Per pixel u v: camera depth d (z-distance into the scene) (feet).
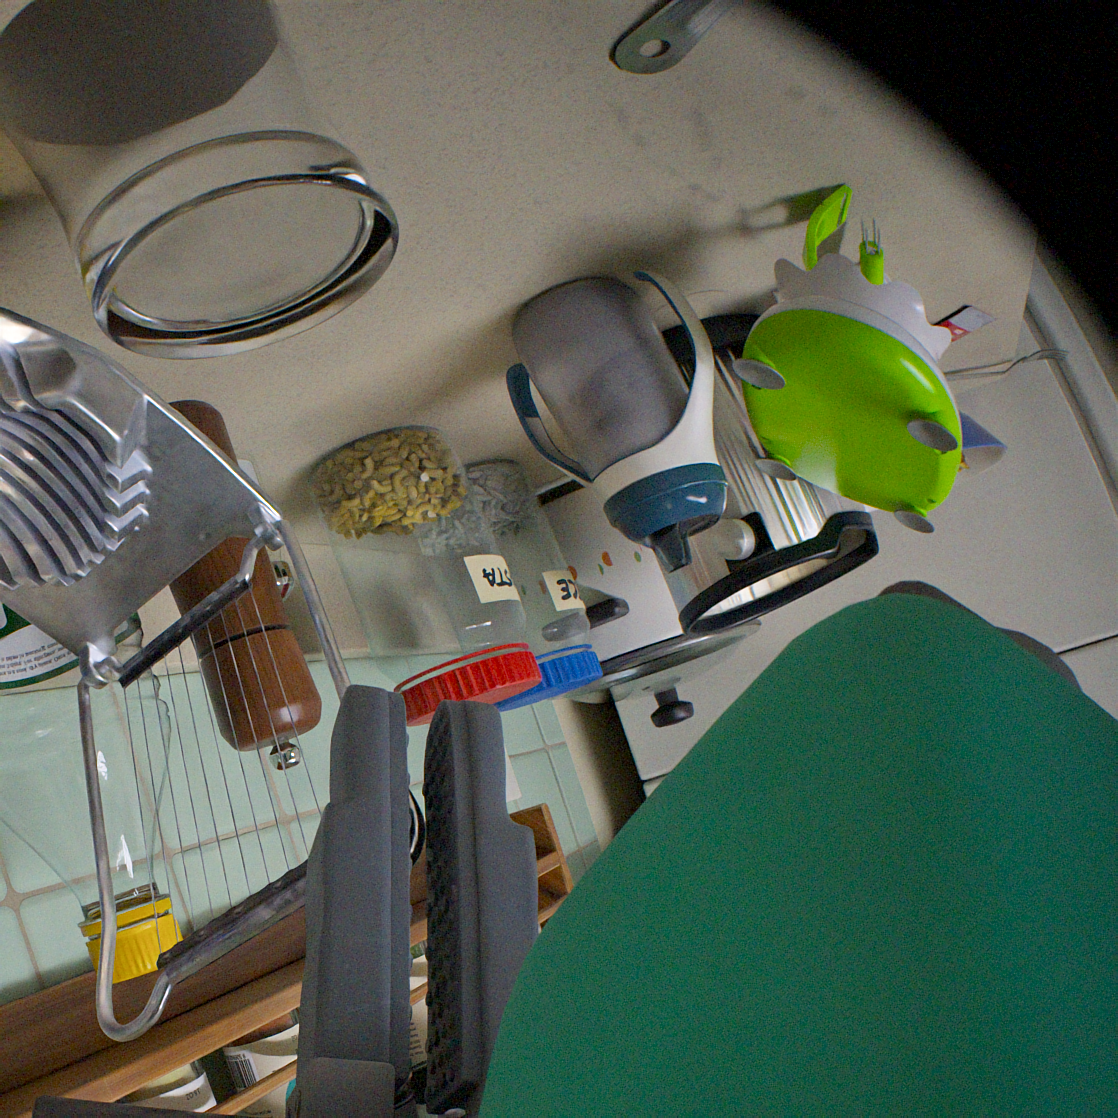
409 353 1.361
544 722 3.106
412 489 1.709
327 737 2.228
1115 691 1.844
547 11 0.556
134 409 0.699
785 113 0.702
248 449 1.600
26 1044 1.471
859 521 1.406
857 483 1.250
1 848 1.559
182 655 1.859
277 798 2.058
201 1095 1.494
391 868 0.506
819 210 0.892
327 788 2.185
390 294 1.153
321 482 1.767
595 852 3.168
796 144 0.773
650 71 0.645
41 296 0.945
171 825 1.830
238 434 1.523
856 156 0.777
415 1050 1.980
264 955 1.876
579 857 3.063
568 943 0.179
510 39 0.607
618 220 1.005
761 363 0.999
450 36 0.602
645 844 0.166
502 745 0.549
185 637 0.825
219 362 1.246
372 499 1.671
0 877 1.546
